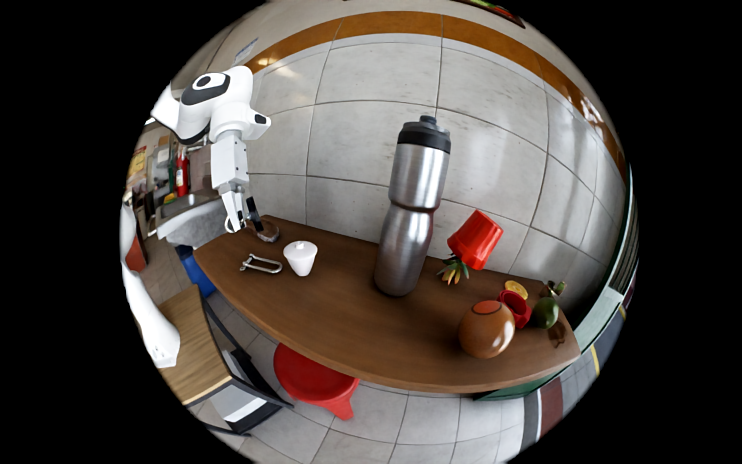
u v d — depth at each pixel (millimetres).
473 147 277
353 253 358
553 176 226
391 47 206
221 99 107
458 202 334
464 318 168
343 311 214
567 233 254
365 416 443
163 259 679
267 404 293
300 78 280
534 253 315
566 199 227
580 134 119
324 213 428
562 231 261
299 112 328
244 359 446
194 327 184
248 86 142
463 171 304
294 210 451
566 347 102
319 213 432
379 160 341
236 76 104
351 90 282
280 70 267
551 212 260
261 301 190
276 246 328
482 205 319
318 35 193
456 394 549
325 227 445
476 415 375
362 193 381
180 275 729
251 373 399
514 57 111
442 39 161
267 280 231
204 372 102
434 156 159
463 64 189
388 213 216
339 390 311
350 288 259
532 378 94
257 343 665
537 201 270
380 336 185
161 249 755
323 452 182
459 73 206
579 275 264
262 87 300
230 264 234
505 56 124
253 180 453
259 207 491
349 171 367
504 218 314
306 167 390
